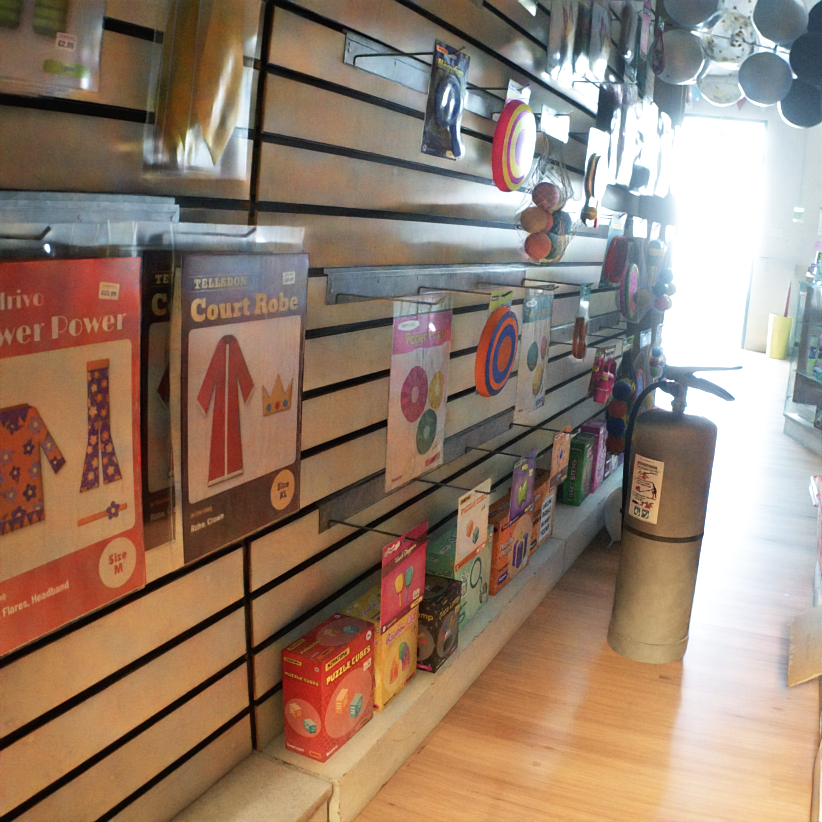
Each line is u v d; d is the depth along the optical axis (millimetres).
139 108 881
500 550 2058
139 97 877
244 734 1285
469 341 1972
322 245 1315
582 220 2109
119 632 984
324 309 1354
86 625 924
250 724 1331
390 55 1268
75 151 805
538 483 2358
